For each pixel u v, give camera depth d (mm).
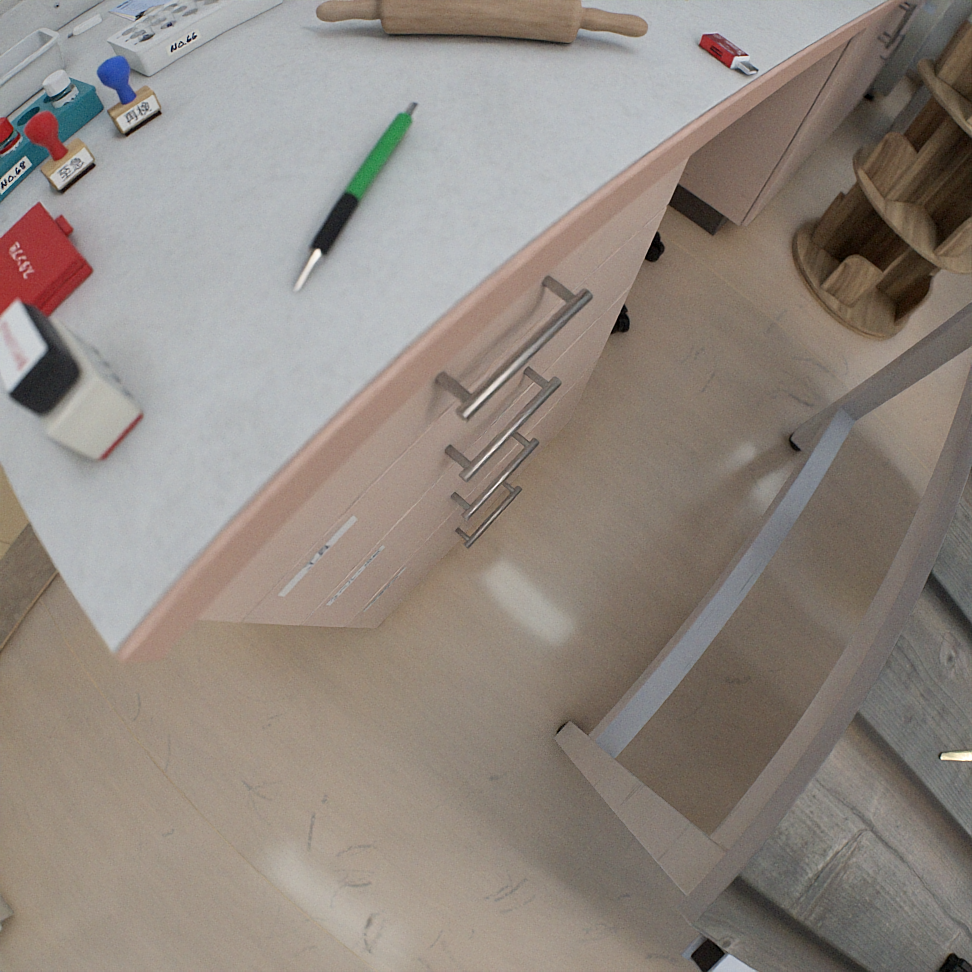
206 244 230
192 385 209
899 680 309
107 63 207
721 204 1190
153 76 281
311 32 291
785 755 351
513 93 268
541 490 1086
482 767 936
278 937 811
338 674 974
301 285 224
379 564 576
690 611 1028
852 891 264
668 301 1227
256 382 210
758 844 282
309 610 472
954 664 311
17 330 145
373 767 928
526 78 274
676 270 1256
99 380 168
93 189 245
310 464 207
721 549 1064
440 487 554
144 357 212
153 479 197
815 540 1076
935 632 318
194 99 268
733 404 1157
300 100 264
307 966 795
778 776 338
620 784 557
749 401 1161
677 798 923
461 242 232
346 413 207
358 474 342
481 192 242
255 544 215
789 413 1159
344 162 247
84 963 730
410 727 952
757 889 269
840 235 1200
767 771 355
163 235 233
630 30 269
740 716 970
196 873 839
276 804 896
